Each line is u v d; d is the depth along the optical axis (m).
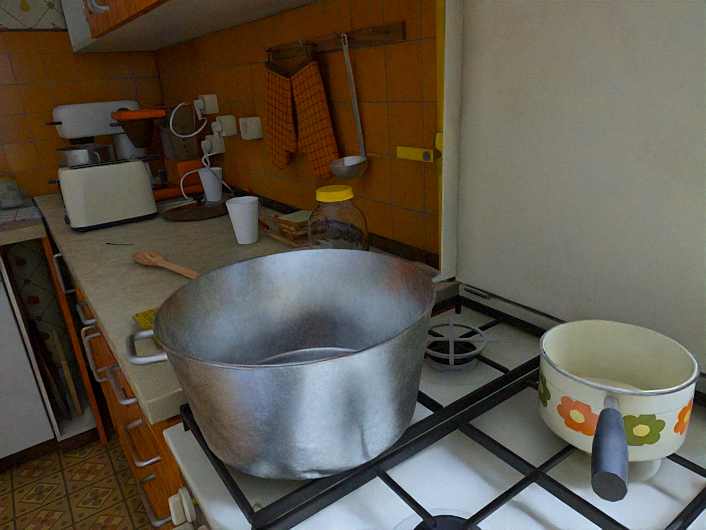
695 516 0.448
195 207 1.599
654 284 0.623
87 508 1.654
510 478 0.536
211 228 1.440
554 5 0.650
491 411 0.642
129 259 1.224
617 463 0.349
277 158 1.407
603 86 0.621
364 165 1.106
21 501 1.705
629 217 0.630
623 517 0.483
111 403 1.639
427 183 0.997
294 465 0.486
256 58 1.458
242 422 0.467
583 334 0.601
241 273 0.682
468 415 0.588
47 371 1.821
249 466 0.501
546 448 0.574
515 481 0.532
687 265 0.588
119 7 1.247
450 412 0.600
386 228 1.147
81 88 2.107
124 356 0.776
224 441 0.498
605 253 0.666
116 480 1.762
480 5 0.741
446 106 0.793
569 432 0.515
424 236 1.046
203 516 0.619
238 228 1.256
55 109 1.870
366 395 0.468
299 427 0.462
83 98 2.120
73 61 2.068
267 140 1.432
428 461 0.567
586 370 0.617
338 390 0.450
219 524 0.507
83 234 1.474
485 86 0.765
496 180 0.787
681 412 0.481
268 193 1.628
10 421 1.741
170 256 1.224
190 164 1.859
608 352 0.603
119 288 1.047
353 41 1.055
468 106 0.800
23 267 2.150
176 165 1.836
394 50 0.978
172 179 1.928
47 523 1.609
